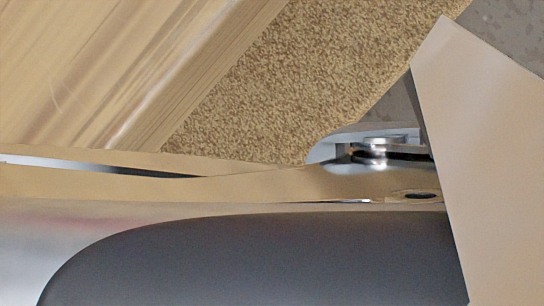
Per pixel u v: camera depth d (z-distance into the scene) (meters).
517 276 0.067
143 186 0.181
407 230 0.143
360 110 0.992
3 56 0.323
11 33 0.321
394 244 0.142
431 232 0.142
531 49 1.163
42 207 0.160
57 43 0.316
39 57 0.319
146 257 0.150
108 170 0.203
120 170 0.202
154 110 0.316
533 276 0.065
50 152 0.214
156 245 0.150
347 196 0.172
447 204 0.104
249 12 0.308
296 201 0.170
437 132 0.123
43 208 0.160
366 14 0.977
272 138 1.024
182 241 0.149
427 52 0.153
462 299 0.137
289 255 0.145
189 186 0.180
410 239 0.142
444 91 0.131
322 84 1.000
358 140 0.196
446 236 0.141
